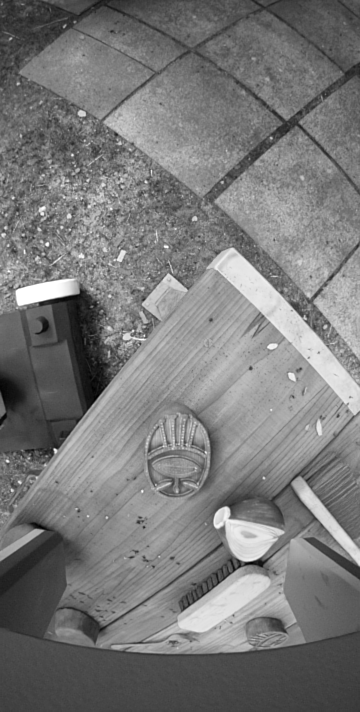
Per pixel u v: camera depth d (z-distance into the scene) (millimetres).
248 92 804
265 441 312
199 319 266
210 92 795
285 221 978
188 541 346
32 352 848
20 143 787
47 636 407
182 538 343
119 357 1075
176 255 988
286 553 376
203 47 717
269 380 291
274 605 422
